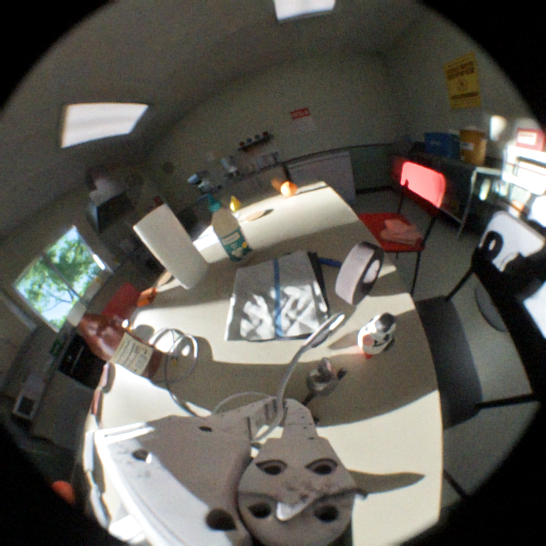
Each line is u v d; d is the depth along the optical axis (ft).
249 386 0.458
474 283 1.074
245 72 2.759
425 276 2.204
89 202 2.836
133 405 0.407
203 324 0.819
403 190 1.774
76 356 1.596
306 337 0.539
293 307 0.654
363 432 0.181
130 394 0.478
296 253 0.892
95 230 4.072
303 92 3.586
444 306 0.763
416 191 1.345
